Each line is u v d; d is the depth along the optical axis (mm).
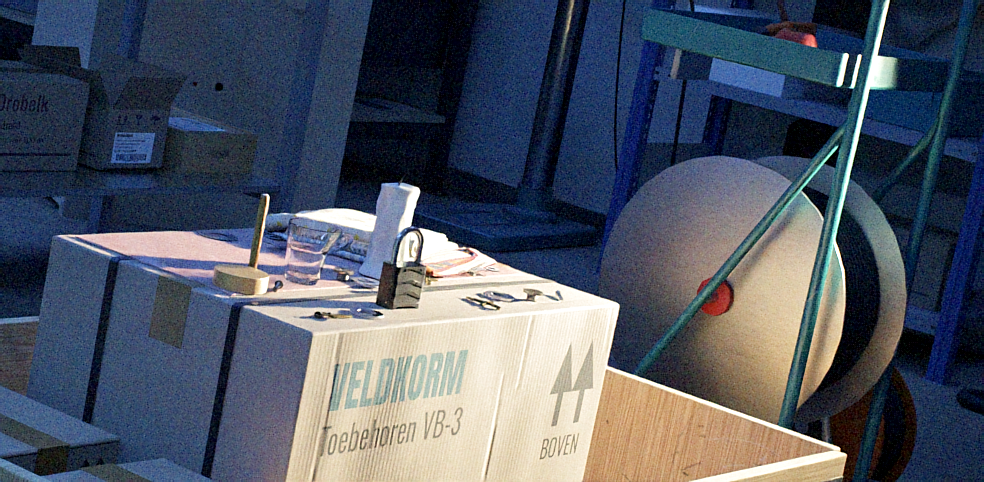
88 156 4618
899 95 5402
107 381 2606
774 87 5591
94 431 2564
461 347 2641
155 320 2557
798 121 6045
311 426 2460
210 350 2508
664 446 3217
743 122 6150
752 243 3446
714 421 3167
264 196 2583
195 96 5389
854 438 3896
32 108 4423
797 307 3457
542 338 2770
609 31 6402
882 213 3592
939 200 5811
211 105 5409
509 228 6054
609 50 6404
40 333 2672
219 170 4846
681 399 3198
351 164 6916
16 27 7868
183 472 2476
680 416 3200
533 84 6563
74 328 2637
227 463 2497
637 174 5839
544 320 2763
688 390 3576
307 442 2462
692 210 3564
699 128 6233
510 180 6620
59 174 4488
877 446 3865
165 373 2551
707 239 3549
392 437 2581
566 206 6501
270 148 5487
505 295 2791
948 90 3562
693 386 3571
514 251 5993
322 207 5571
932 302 5449
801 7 6036
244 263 2691
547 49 6531
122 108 4598
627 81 6370
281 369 2446
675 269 3586
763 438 3120
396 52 6423
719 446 3163
